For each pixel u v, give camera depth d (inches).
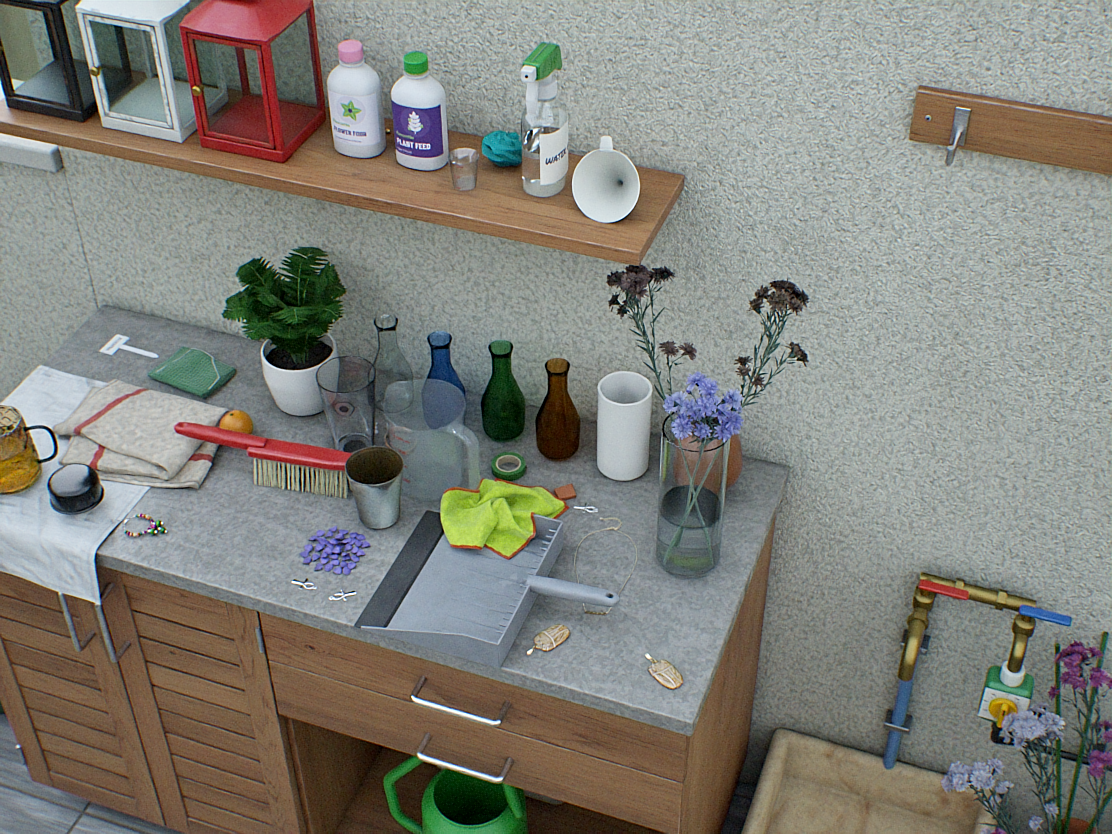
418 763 96.34
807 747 104.68
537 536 85.95
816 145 77.32
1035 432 83.53
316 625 82.33
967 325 80.80
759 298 75.67
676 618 81.66
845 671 100.58
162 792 101.53
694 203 82.02
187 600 86.57
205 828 102.59
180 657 90.79
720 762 94.90
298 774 95.52
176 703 94.19
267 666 87.92
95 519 87.21
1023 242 76.64
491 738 84.56
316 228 92.61
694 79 77.40
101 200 97.52
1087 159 72.08
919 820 104.54
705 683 78.26
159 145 82.93
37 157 96.01
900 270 80.14
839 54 73.83
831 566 95.12
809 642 100.06
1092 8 68.27
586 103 80.50
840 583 95.76
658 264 85.36
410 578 83.45
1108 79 70.01
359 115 80.13
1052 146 72.29
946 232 77.81
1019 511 87.29
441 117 79.36
